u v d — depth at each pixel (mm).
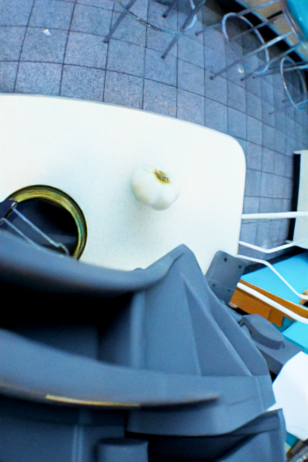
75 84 746
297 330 714
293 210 1772
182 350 54
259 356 61
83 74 749
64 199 139
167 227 227
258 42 1214
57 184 165
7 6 475
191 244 249
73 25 653
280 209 1669
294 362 135
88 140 170
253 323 192
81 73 744
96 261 196
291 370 127
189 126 216
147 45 844
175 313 63
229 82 1140
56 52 664
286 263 1620
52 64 673
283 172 1602
